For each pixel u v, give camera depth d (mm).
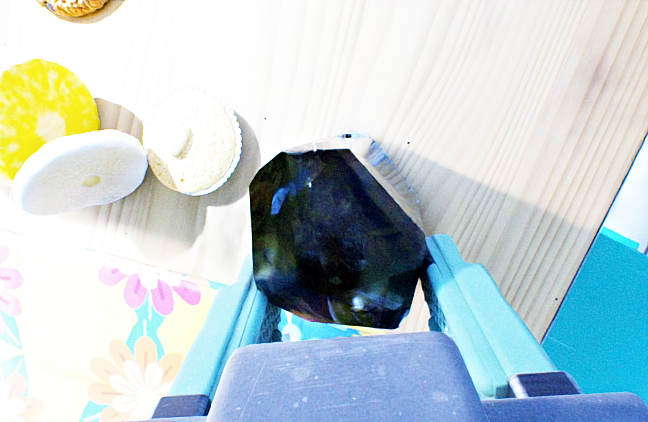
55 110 228
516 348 81
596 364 350
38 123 219
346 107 233
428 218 238
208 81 245
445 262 117
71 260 290
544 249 229
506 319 90
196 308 278
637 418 55
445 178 231
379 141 234
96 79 259
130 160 237
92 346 303
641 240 894
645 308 333
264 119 244
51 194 221
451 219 235
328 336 254
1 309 313
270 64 236
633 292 332
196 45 242
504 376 76
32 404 328
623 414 55
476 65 215
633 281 330
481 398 84
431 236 135
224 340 96
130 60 252
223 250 268
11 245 297
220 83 244
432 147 229
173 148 233
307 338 261
